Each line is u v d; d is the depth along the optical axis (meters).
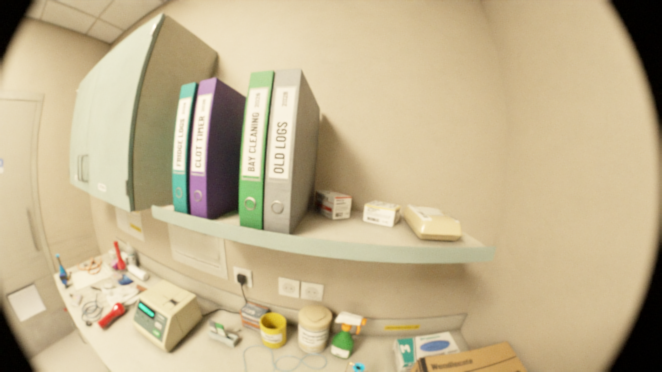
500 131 0.521
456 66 0.522
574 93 0.168
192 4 0.631
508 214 0.500
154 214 0.381
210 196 0.385
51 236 0.460
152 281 0.736
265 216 0.354
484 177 0.550
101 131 0.377
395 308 0.643
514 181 0.482
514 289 0.379
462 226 0.579
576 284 0.141
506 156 0.526
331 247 0.323
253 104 0.335
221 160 0.416
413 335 0.625
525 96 0.384
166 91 0.445
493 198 0.551
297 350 0.562
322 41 0.582
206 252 0.726
